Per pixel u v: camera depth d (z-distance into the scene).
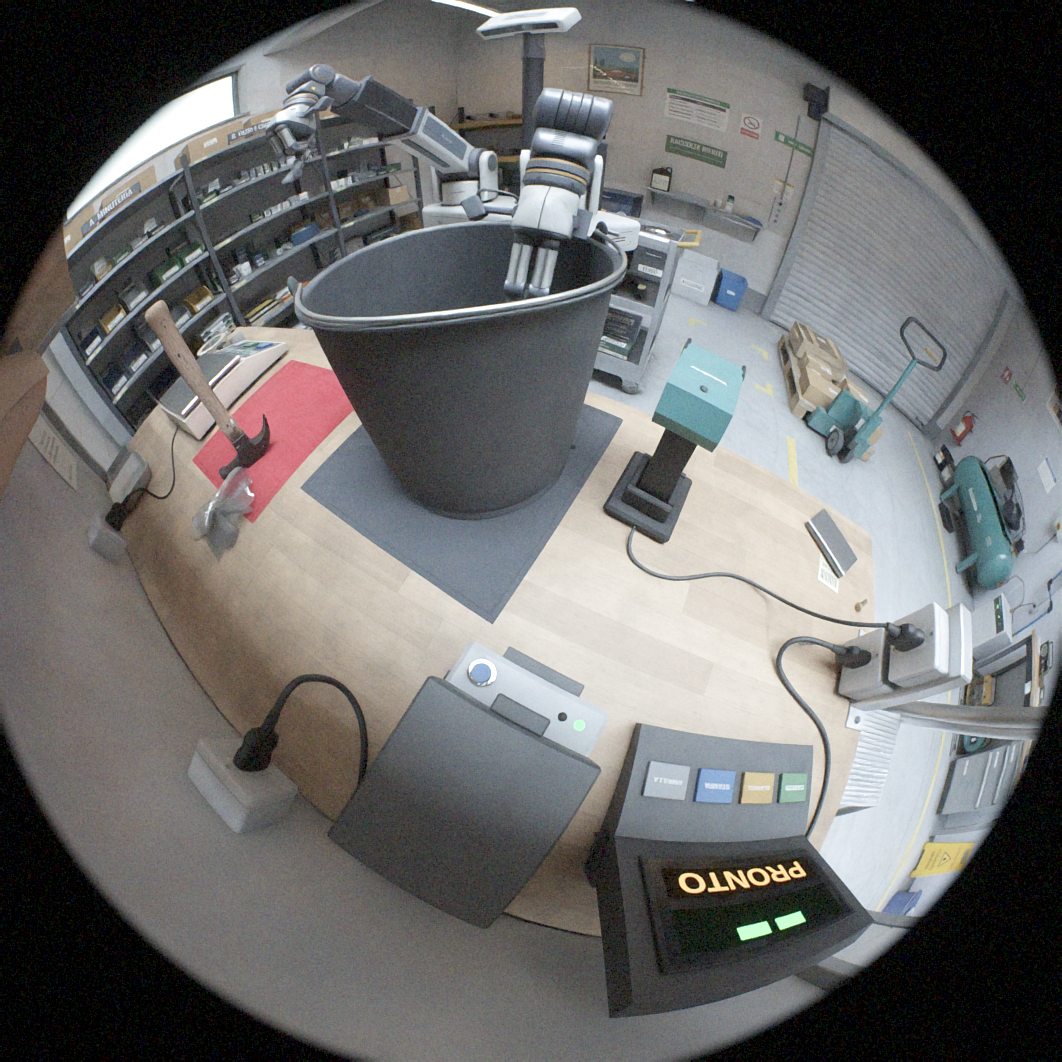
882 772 0.291
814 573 0.381
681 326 2.320
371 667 0.333
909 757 0.740
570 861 0.237
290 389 0.558
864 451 1.603
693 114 1.125
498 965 0.115
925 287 0.954
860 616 0.345
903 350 1.709
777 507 0.432
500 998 0.071
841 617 0.348
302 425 0.505
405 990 0.058
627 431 0.490
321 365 0.591
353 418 0.507
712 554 0.397
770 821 0.202
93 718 0.081
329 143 1.186
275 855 0.139
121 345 0.859
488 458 0.307
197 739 0.202
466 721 0.198
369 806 0.166
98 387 0.685
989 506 0.875
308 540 0.403
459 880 0.143
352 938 0.094
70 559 0.168
